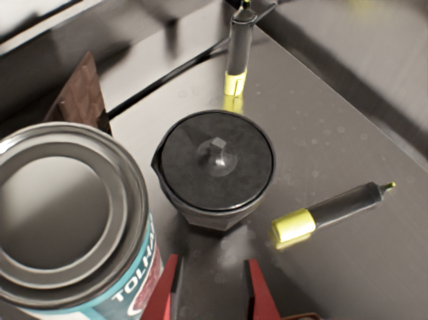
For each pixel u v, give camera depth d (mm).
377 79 463
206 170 326
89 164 230
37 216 211
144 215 215
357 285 373
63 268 198
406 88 438
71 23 406
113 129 432
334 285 371
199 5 535
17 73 395
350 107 481
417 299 370
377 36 430
